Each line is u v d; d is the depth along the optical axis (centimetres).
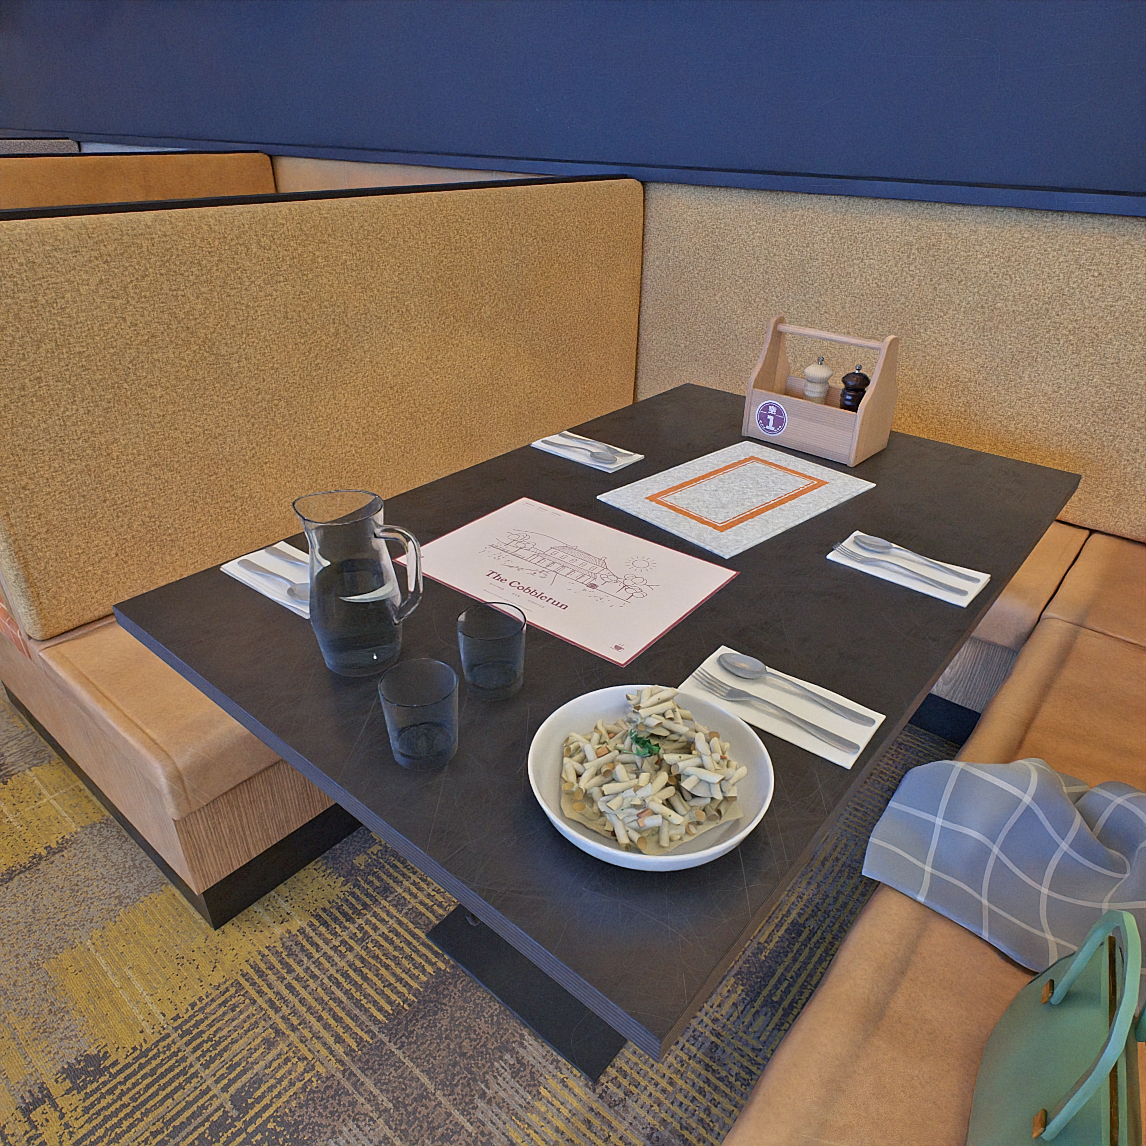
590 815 70.9
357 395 182.9
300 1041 129.6
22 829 166.7
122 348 141.3
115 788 150.6
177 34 380.1
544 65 258.5
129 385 144.2
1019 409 196.1
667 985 60.7
